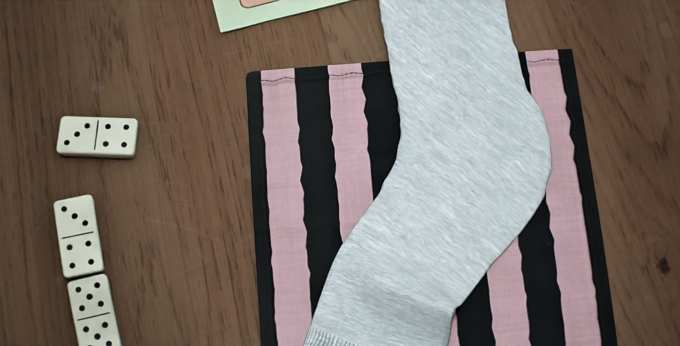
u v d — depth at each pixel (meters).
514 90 0.681
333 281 0.641
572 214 0.656
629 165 0.667
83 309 0.633
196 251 0.652
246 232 0.656
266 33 0.700
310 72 0.689
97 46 0.699
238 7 0.704
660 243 0.650
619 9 0.703
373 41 0.697
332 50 0.695
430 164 0.665
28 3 0.711
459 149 0.668
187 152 0.674
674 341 0.630
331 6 0.706
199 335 0.635
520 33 0.698
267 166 0.669
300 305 0.640
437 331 0.625
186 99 0.685
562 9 0.703
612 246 0.650
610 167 0.667
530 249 0.649
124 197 0.664
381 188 0.662
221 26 0.700
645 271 0.644
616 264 0.646
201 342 0.634
